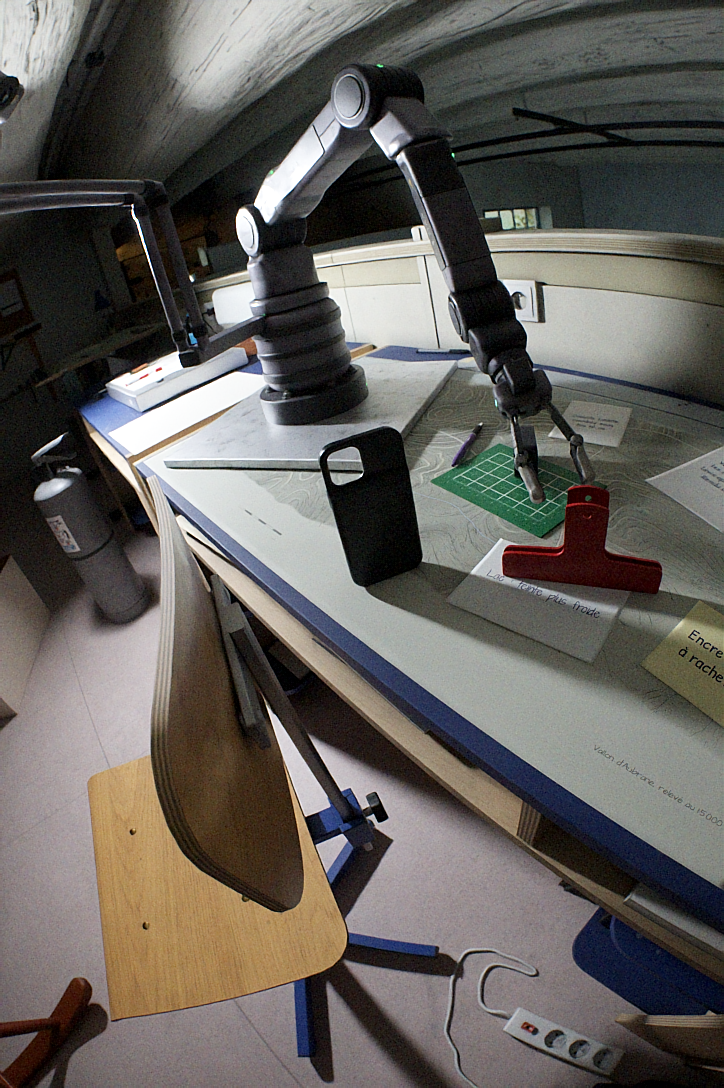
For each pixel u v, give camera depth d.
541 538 0.479
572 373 0.839
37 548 2.450
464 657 0.382
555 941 0.668
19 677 1.500
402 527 0.450
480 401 0.796
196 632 0.268
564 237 0.692
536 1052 0.492
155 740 0.176
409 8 1.157
